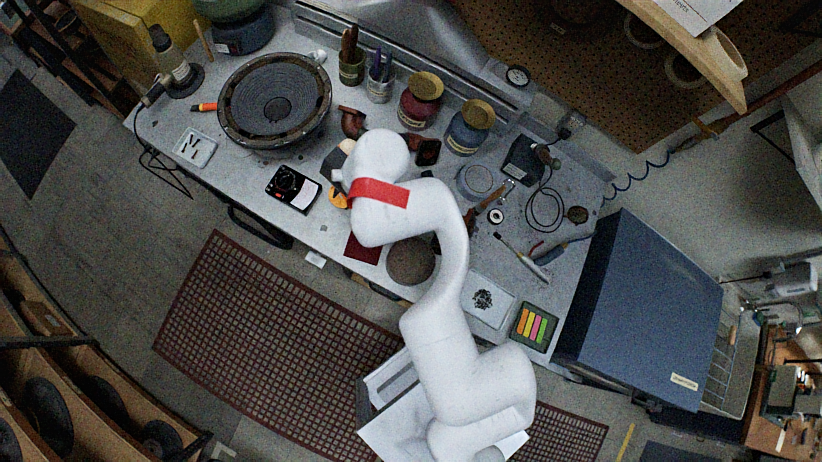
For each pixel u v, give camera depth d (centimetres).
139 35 67.0
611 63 70.5
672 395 92.2
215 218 159.7
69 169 138.8
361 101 95.8
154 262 145.2
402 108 89.7
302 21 89.3
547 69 82.8
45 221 126.8
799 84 43.3
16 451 36.3
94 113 151.0
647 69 66.1
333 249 83.6
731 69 38.4
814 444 123.3
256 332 151.2
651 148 90.1
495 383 37.4
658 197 106.6
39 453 41.4
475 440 42.4
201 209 158.8
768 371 119.5
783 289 88.4
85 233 135.4
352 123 88.1
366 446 148.8
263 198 82.4
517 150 94.8
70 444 68.9
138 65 88.4
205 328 144.8
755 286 111.8
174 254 149.4
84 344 111.1
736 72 38.2
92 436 75.2
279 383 147.5
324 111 77.9
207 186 103.7
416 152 90.5
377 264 85.3
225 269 155.1
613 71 72.2
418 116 88.9
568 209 102.9
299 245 167.5
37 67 140.2
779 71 45.1
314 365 154.2
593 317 91.9
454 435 42.4
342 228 85.5
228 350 145.2
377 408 143.2
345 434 148.5
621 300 95.7
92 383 105.7
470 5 75.0
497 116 95.1
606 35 64.6
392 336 166.8
